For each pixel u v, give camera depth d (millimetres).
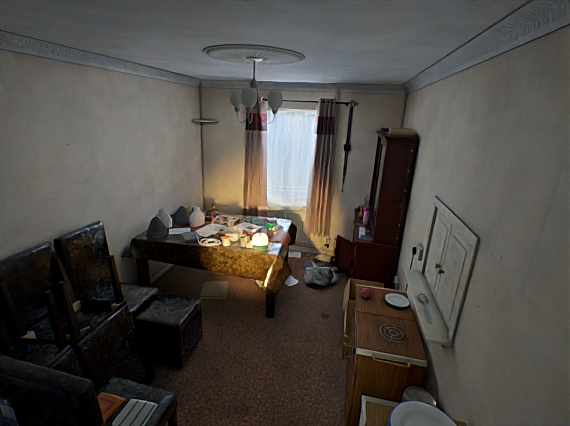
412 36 1533
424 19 1265
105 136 2814
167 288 3660
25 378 1156
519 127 1173
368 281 3036
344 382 2486
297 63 2522
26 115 2116
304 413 2212
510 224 1160
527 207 1065
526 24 1141
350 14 1248
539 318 940
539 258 971
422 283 2137
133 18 1455
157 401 1722
